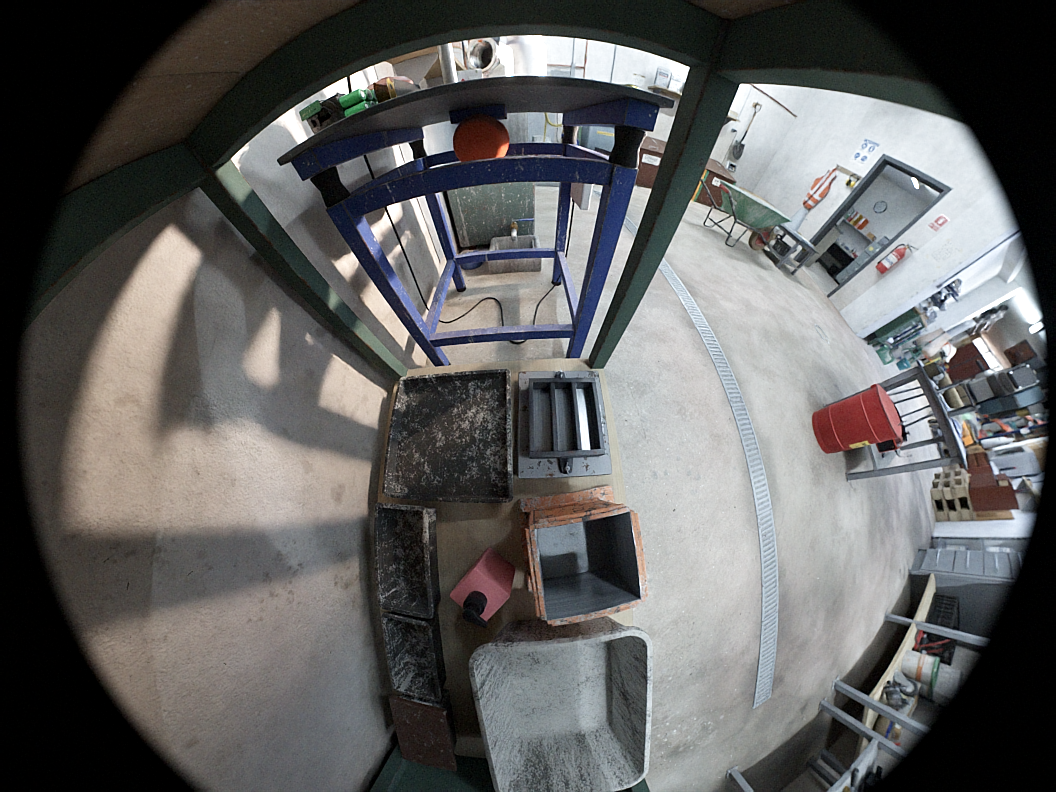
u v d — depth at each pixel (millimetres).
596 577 318
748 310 997
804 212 890
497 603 245
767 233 1299
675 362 802
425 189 226
